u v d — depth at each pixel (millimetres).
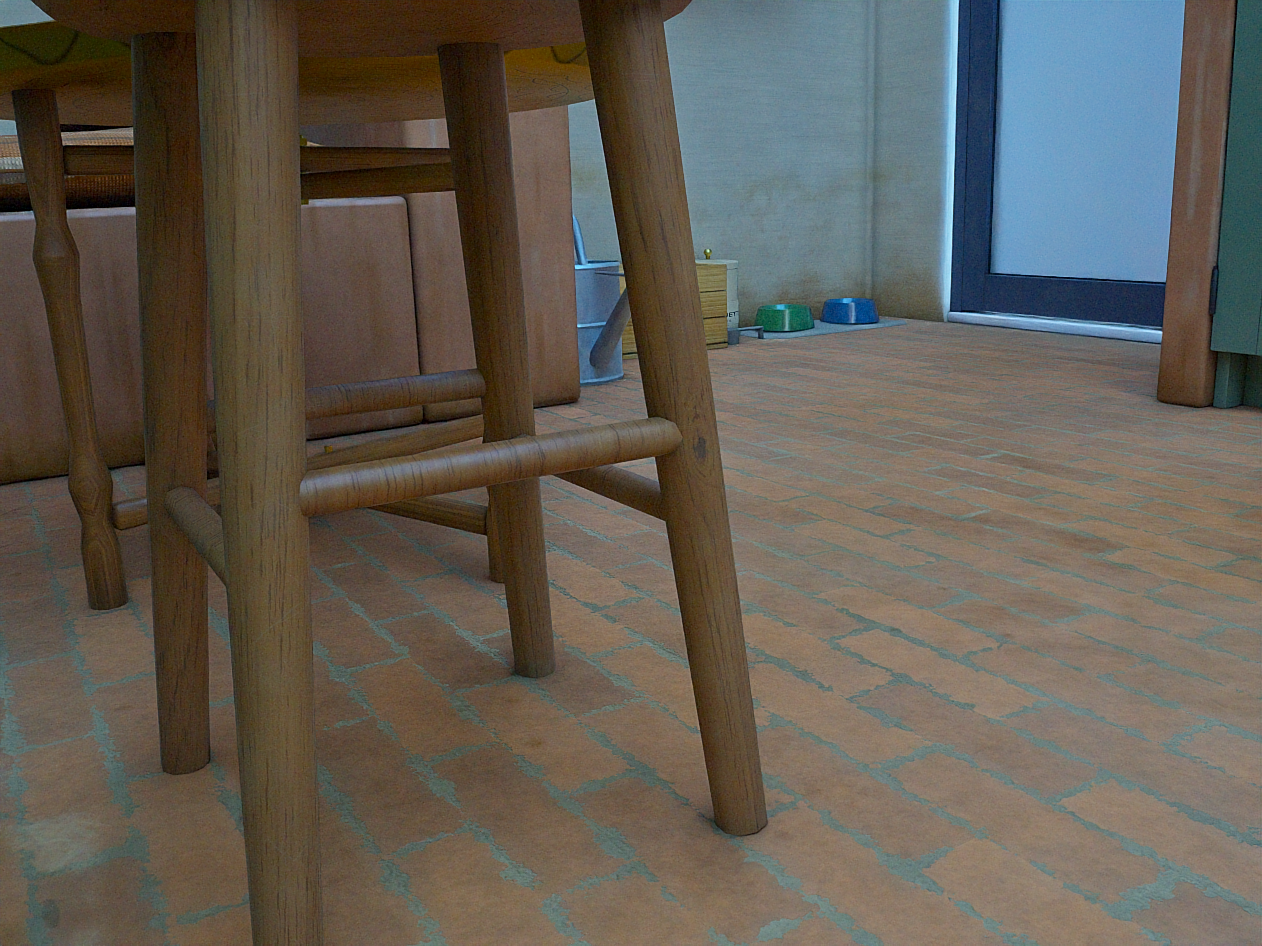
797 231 2607
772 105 2499
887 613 808
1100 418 1455
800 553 950
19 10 1701
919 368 1913
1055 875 490
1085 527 992
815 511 1074
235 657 403
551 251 1615
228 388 388
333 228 1441
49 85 759
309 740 415
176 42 499
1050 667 706
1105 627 766
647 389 491
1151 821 528
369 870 514
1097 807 543
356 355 1491
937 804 553
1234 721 623
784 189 2563
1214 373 1497
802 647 753
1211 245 1444
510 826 548
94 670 752
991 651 734
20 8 1701
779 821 544
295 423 397
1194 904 465
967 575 881
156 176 514
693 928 465
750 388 1770
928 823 536
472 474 436
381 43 565
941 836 525
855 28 2582
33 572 968
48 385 1298
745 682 520
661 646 763
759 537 999
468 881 503
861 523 1030
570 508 1115
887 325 2518
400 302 1509
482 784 589
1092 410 1508
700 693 521
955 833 527
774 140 2521
